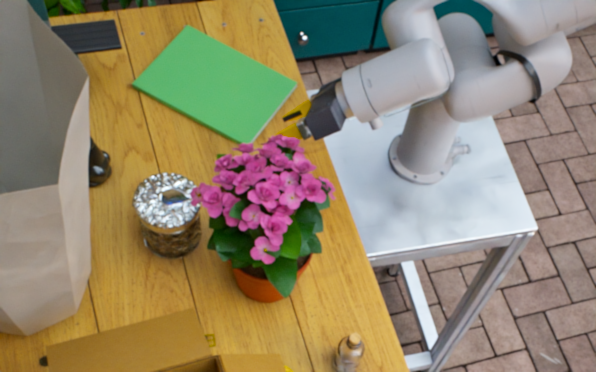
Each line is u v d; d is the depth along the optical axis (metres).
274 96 1.273
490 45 2.685
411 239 1.328
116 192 1.160
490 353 2.169
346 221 1.204
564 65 1.081
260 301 1.115
